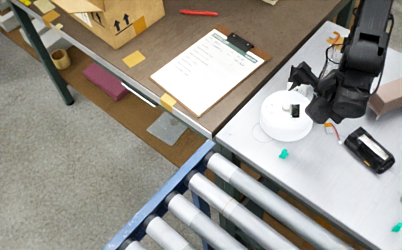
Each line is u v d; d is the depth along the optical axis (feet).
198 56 4.123
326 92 2.896
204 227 3.084
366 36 2.531
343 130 3.485
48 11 4.770
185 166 3.434
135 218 3.199
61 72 7.352
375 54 2.445
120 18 4.096
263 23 4.347
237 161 3.884
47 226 6.287
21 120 7.569
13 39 7.992
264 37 4.222
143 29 4.427
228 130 3.583
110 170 6.777
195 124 3.679
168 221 6.166
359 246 4.252
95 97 6.936
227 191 4.416
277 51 4.089
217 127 3.613
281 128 3.362
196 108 3.732
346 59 2.561
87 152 7.028
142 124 6.516
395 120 3.501
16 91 8.011
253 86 3.848
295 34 4.208
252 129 3.568
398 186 3.147
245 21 4.391
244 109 3.704
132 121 6.568
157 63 4.132
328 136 3.462
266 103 3.513
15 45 8.811
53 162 6.966
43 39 7.422
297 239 4.463
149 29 4.445
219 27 4.355
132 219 3.199
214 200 3.222
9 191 6.705
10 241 6.191
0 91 8.047
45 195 6.606
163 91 3.905
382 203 3.078
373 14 2.517
